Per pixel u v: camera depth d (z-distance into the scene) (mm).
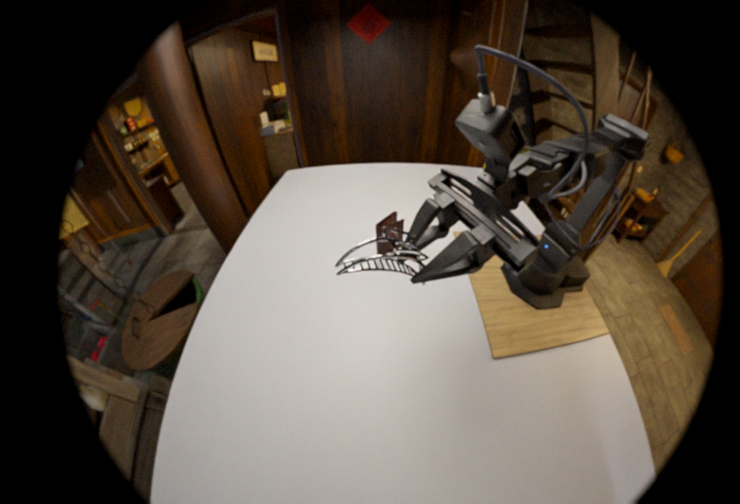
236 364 380
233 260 581
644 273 1821
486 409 339
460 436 311
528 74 1129
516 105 1408
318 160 1808
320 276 544
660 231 1876
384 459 288
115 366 824
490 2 484
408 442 308
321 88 1303
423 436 314
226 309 467
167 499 159
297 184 897
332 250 607
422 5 824
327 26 918
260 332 434
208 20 621
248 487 228
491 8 501
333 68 1188
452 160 1444
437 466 279
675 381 891
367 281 535
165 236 2185
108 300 925
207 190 618
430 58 1160
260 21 1672
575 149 166
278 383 365
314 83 1262
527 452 277
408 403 354
